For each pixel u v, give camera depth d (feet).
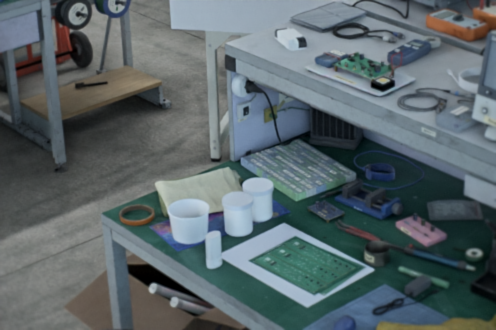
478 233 8.937
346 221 9.211
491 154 7.814
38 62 18.715
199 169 15.818
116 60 19.534
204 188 9.613
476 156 7.931
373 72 8.894
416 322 7.891
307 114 10.660
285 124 10.511
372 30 9.883
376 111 8.602
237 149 10.211
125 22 17.869
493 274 8.271
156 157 16.197
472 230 8.983
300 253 8.776
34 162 16.194
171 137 16.758
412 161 10.098
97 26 21.072
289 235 9.051
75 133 17.004
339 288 8.337
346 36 9.792
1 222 14.676
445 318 7.915
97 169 15.931
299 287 8.353
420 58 9.353
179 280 8.825
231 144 10.189
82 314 11.181
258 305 8.188
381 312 7.995
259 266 8.635
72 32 19.126
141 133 16.918
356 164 10.039
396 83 8.834
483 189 9.322
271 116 10.304
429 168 9.964
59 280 13.391
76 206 14.999
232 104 10.012
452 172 9.823
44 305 12.921
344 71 9.086
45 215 14.809
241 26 15.125
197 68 19.070
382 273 8.492
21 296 13.100
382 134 8.631
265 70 9.515
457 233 8.955
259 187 9.203
